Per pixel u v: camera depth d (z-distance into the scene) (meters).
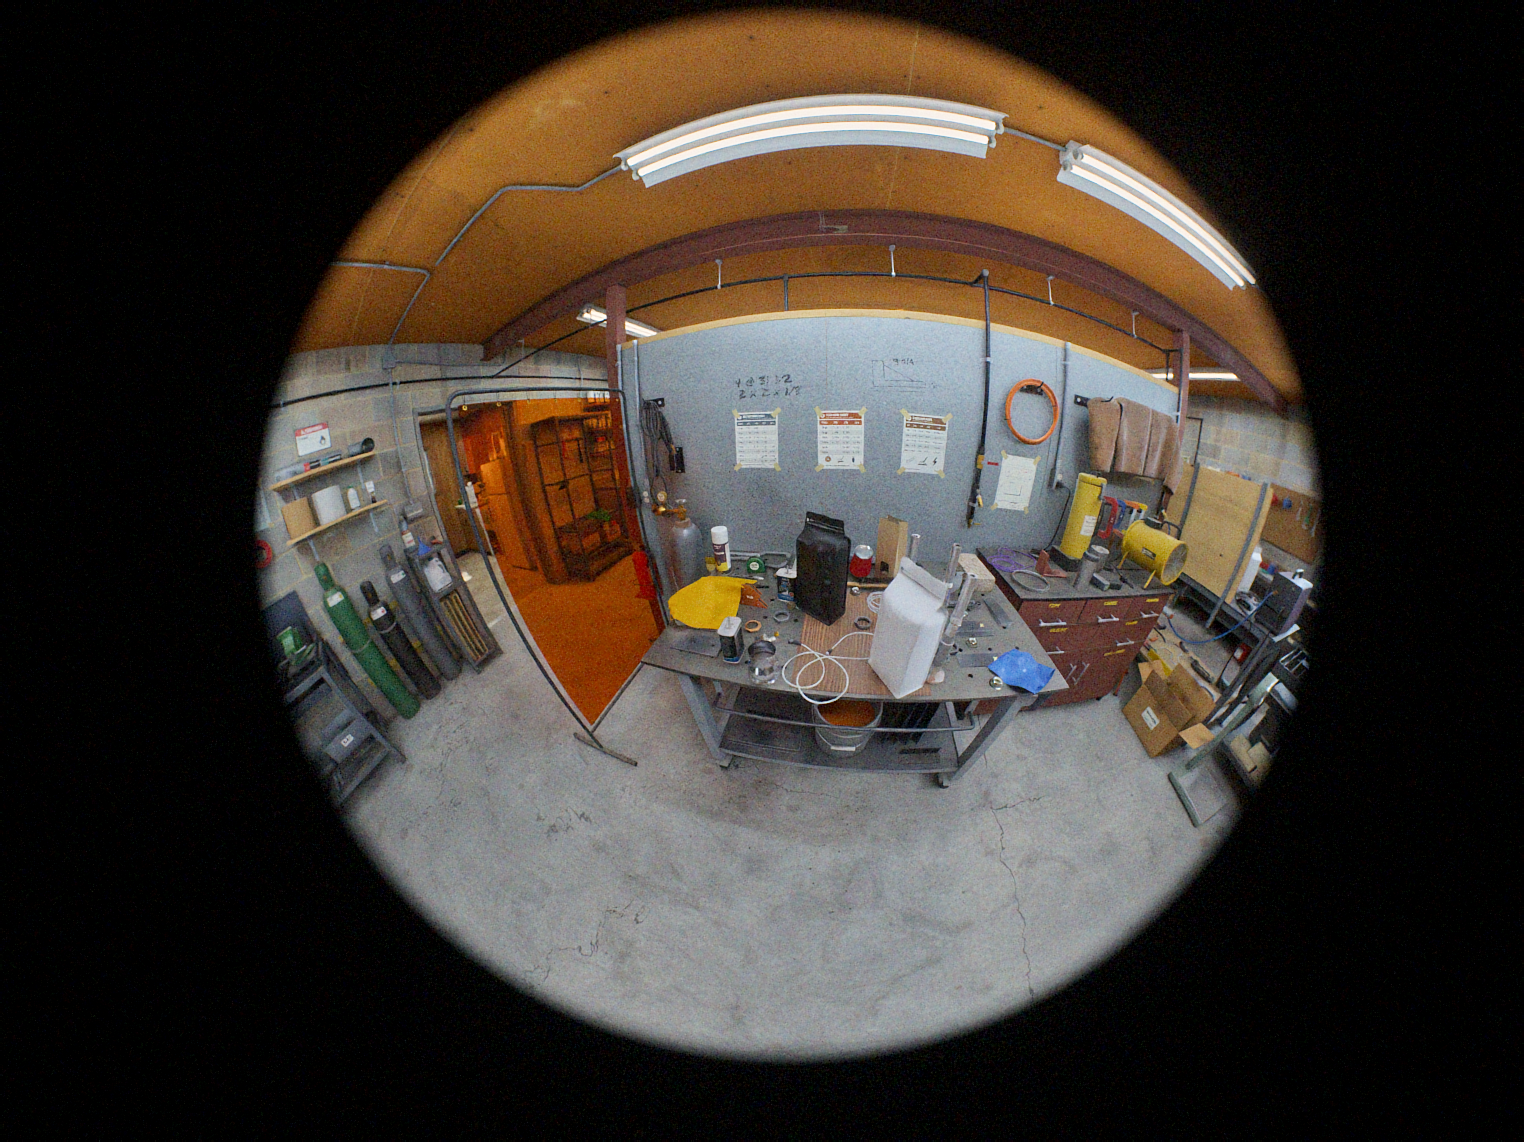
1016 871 0.473
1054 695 1.092
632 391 1.353
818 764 0.915
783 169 0.580
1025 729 1.106
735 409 1.313
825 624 0.868
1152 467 0.814
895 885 0.571
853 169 0.563
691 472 1.482
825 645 0.782
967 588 0.529
